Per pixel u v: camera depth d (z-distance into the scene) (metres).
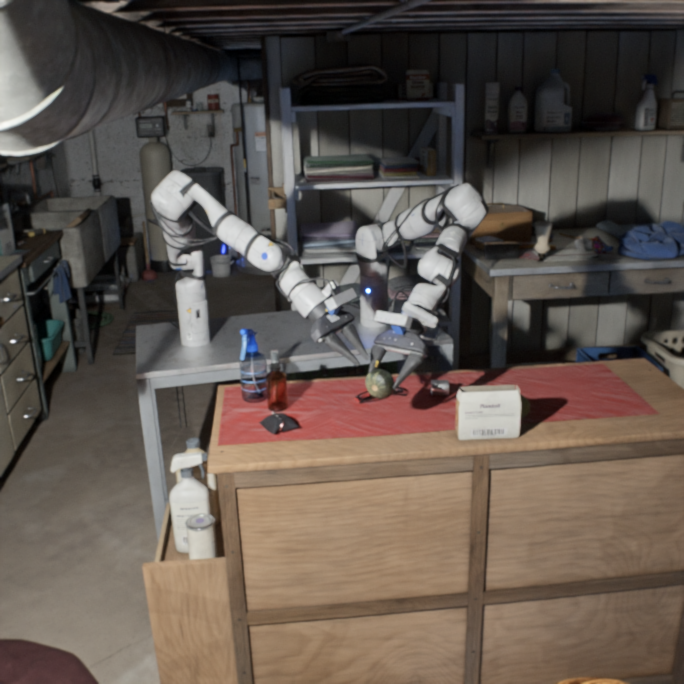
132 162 6.927
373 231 2.477
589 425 1.931
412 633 2.007
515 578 1.980
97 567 2.844
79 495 3.334
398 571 1.937
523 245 3.709
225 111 6.858
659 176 4.056
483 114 3.863
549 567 1.979
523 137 3.709
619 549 1.983
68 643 2.460
